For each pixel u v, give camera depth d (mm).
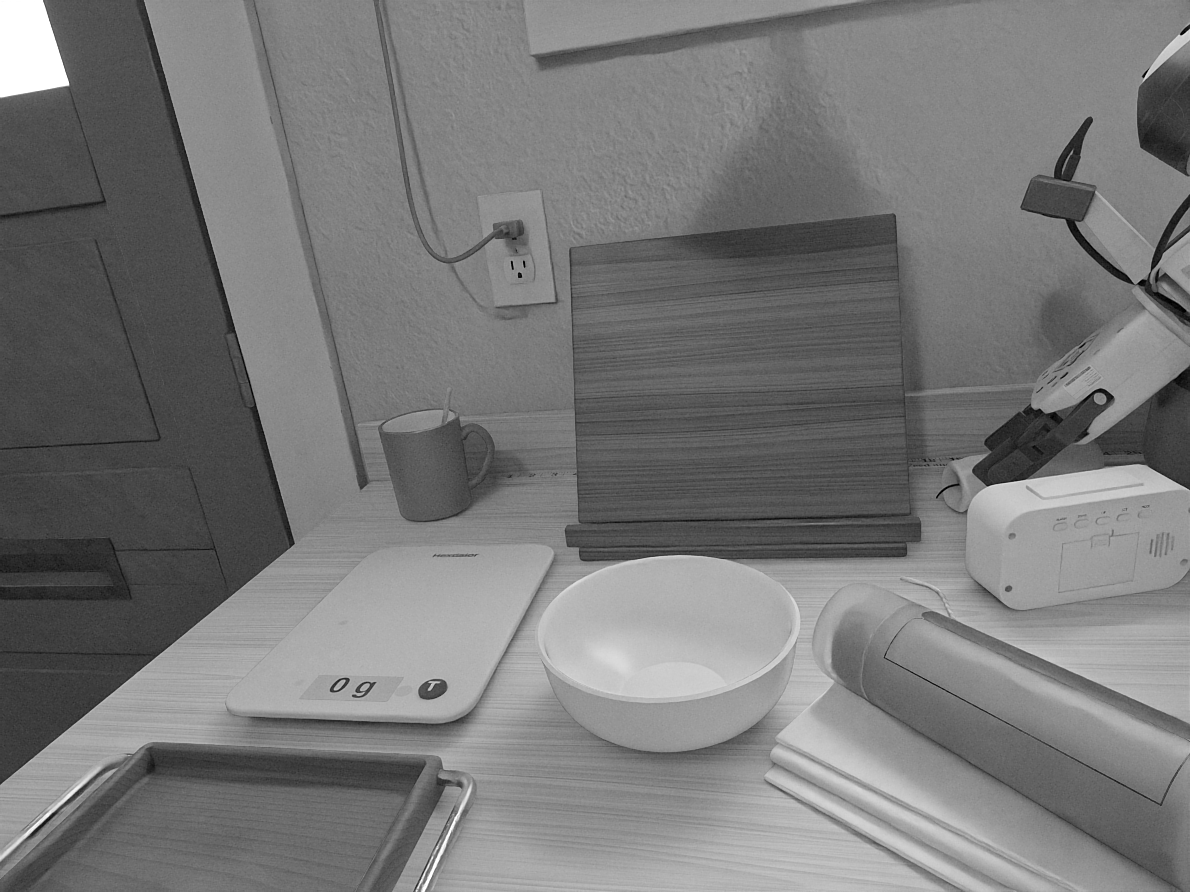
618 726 386
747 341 658
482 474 787
